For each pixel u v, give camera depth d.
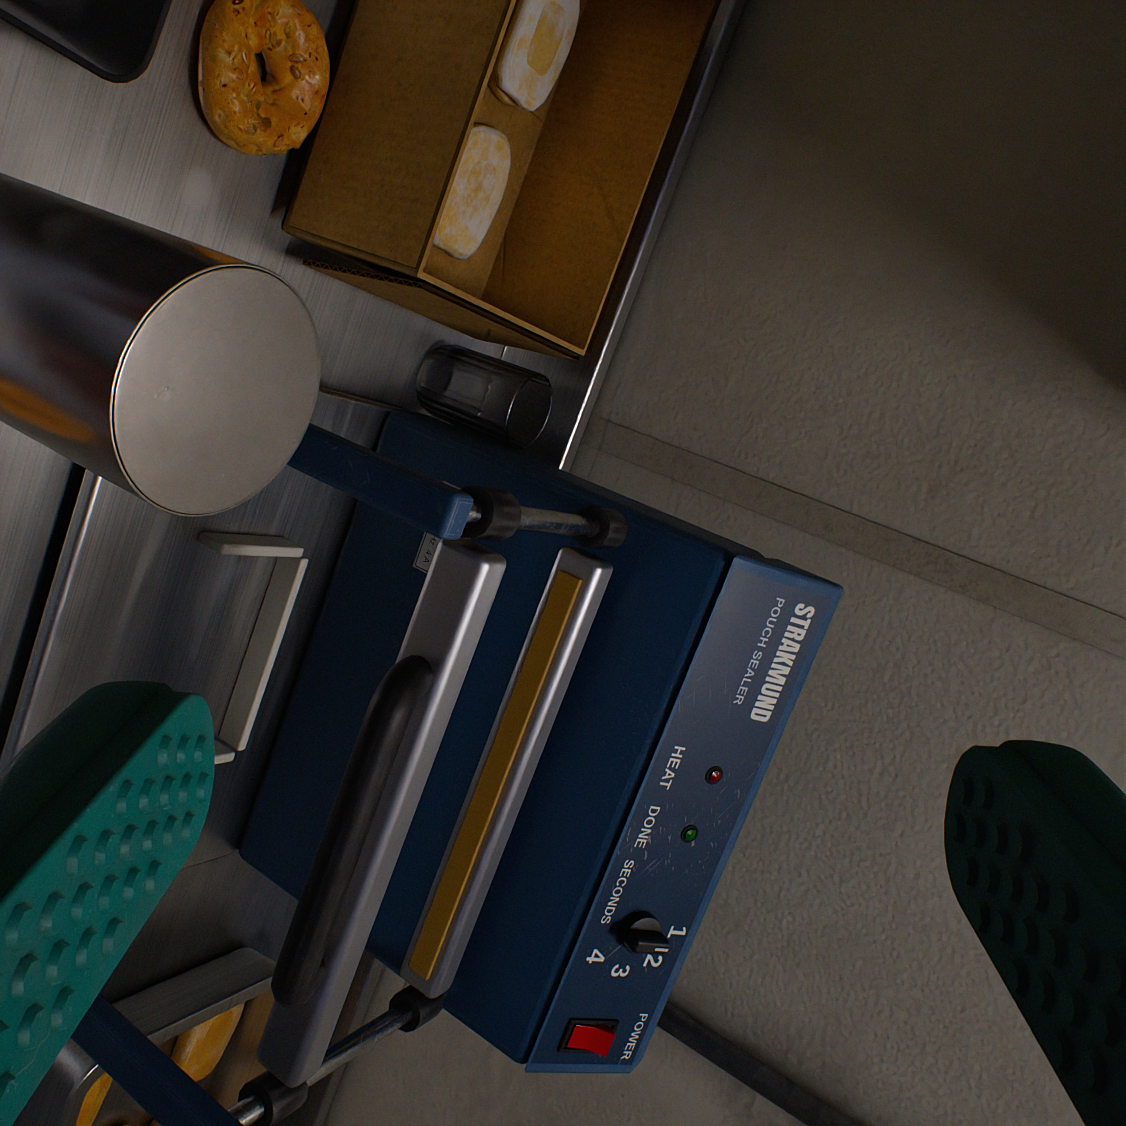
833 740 0.812
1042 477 0.747
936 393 0.783
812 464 0.826
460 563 0.524
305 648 0.819
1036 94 0.756
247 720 0.755
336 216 0.625
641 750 0.677
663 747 0.673
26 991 0.068
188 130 0.579
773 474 0.841
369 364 0.790
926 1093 0.771
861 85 0.817
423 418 0.799
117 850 0.082
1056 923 0.080
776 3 0.851
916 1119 0.774
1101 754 0.723
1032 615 0.746
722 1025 0.847
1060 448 0.742
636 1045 0.746
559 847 0.702
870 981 0.793
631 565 0.684
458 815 0.741
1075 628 0.732
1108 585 0.725
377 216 0.614
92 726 0.089
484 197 0.792
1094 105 0.737
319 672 0.806
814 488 0.825
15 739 0.616
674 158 0.864
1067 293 0.743
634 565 0.683
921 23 0.796
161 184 0.578
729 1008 0.845
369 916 0.562
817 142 0.832
